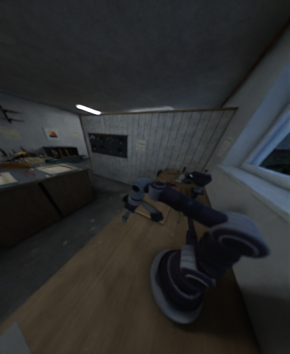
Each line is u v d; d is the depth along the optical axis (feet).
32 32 2.828
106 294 0.900
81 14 2.309
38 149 10.065
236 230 0.377
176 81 4.459
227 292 0.979
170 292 0.758
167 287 0.783
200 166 4.730
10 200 2.627
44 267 2.606
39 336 0.689
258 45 2.642
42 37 2.951
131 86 5.201
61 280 0.961
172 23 2.327
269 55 2.476
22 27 2.716
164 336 0.728
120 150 6.455
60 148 11.345
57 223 3.919
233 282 1.057
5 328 0.706
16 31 2.840
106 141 6.629
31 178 2.997
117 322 0.767
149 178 6.561
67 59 3.727
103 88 5.672
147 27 2.453
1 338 0.670
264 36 2.425
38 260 2.737
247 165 2.344
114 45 3.002
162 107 7.864
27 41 3.126
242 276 1.041
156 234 1.531
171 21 2.291
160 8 2.086
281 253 0.807
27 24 2.628
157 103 7.150
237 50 2.825
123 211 1.959
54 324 0.737
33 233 3.397
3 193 2.475
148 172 6.352
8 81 5.837
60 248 3.071
